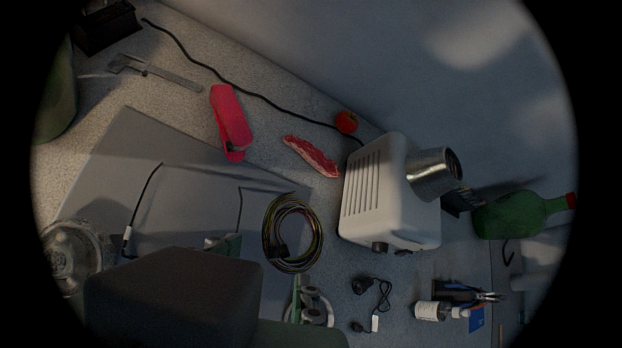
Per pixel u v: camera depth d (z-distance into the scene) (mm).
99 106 289
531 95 416
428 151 360
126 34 340
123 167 284
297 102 507
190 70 394
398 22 382
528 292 950
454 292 479
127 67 331
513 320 787
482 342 592
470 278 656
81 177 248
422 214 358
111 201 262
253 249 344
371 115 613
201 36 433
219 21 447
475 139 592
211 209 333
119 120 299
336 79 534
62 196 228
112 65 314
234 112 356
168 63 375
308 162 461
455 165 367
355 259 440
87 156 262
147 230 276
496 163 656
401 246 388
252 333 53
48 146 232
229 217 343
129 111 311
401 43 418
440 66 437
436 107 535
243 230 347
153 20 384
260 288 59
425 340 462
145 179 296
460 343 528
